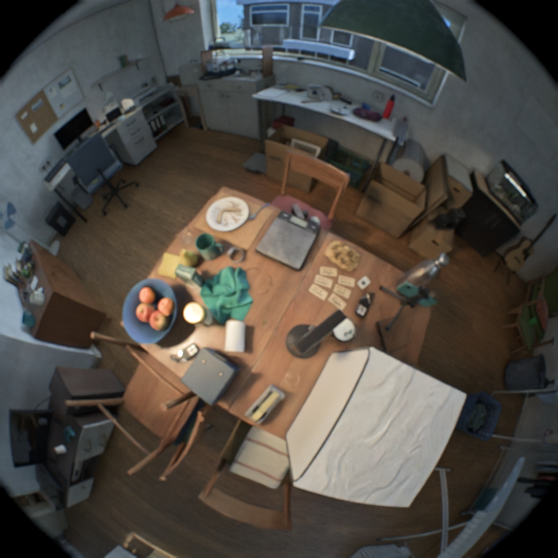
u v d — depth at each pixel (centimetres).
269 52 129.2
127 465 100.5
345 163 209.4
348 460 31.6
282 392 67.3
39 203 135.6
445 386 36.4
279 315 78.2
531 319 107.1
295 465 37.0
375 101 145.9
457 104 93.6
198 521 85.5
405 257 173.7
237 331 69.5
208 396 58.1
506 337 142.4
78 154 105.0
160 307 68.0
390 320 77.7
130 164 222.9
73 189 181.7
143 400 82.0
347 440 33.4
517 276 172.7
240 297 78.8
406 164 144.9
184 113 223.5
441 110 111.0
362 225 184.4
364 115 135.4
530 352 130.7
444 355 140.8
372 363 39.3
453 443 108.1
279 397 62.9
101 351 136.7
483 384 126.6
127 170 218.0
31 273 81.3
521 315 118.1
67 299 93.0
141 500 86.4
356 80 134.4
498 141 88.8
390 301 80.6
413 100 121.2
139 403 81.2
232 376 63.0
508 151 86.5
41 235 157.6
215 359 62.5
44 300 76.1
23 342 56.5
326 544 75.8
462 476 88.5
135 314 71.3
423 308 79.5
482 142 104.7
